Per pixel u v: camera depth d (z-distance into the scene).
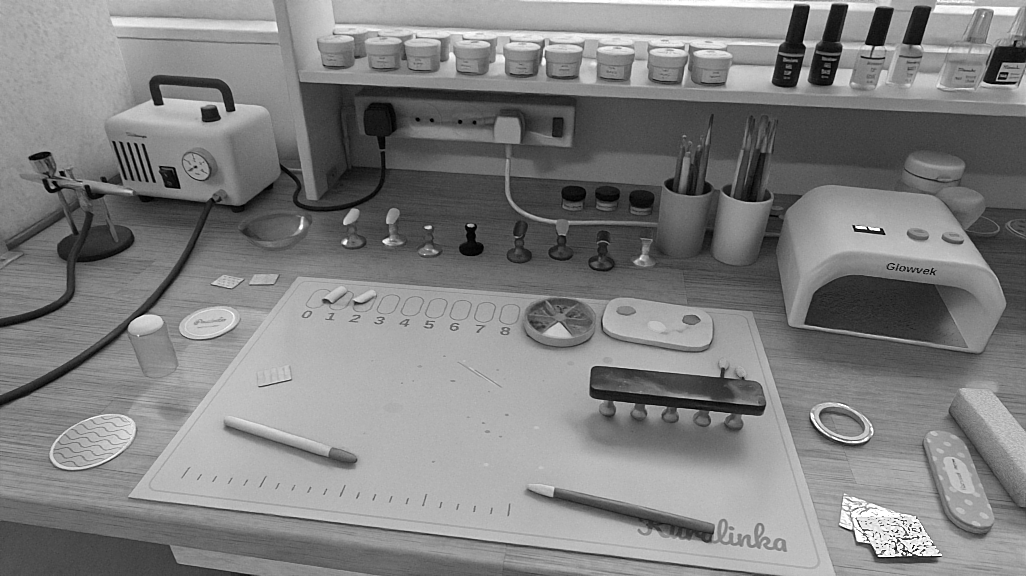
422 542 0.419
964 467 0.464
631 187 0.888
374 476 0.462
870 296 0.650
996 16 0.802
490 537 0.420
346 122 0.911
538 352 0.581
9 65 0.711
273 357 0.574
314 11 0.788
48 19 0.755
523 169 0.908
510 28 0.896
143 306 0.630
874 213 0.623
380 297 0.655
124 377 0.553
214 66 0.916
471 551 0.413
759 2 0.865
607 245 0.695
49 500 0.446
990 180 0.820
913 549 0.412
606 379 0.497
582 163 0.890
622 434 0.497
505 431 0.499
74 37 0.794
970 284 0.551
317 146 0.829
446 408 0.520
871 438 0.497
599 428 0.503
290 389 0.539
